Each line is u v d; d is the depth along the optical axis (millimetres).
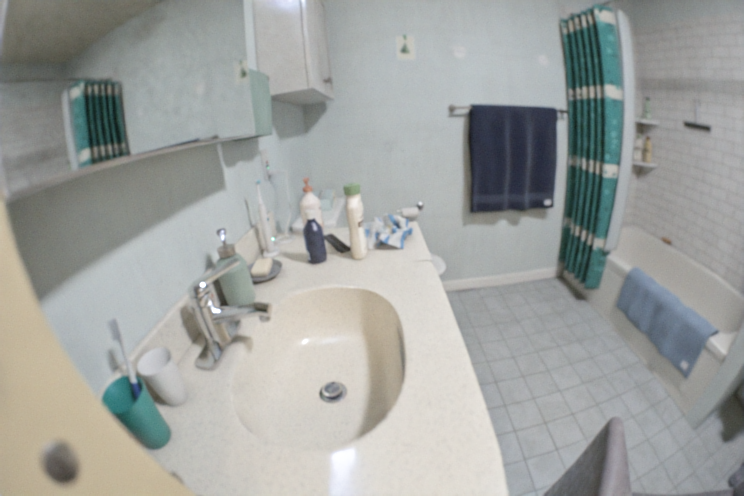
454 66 1538
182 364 441
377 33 1478
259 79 788
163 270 467
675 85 1083
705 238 1048
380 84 1595
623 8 1219
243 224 841
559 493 365
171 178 506
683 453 469
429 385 387
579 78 1363
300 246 939
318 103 1640
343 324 701
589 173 1455
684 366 722
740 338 418
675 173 1289
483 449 272
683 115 1093
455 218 1886
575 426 879
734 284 770
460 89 1589
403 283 669
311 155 1755
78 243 273
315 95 1210
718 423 448
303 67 949
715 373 522
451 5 1390
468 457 266
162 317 436
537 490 672
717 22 490
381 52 1522
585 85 1321
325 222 1256
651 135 1470
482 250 1966
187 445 283
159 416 281
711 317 900
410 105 1637
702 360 622
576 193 1633
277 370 578
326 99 1442
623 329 1264
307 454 291
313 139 1720
